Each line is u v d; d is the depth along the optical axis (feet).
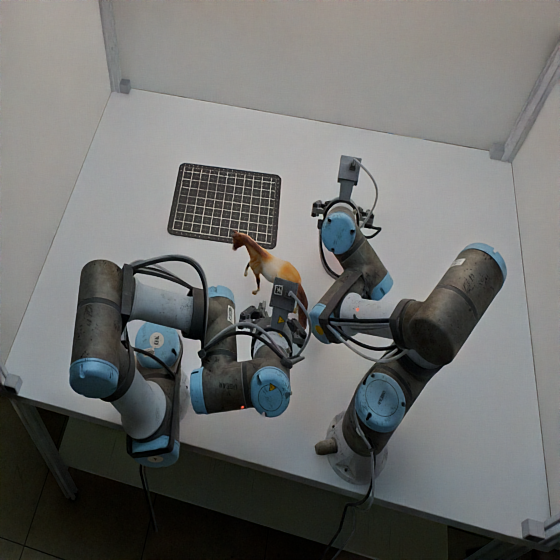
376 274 3.243
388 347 2.815
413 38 4.423
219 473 5.307
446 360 2.546
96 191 4.883
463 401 3.829
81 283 2.772
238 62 5.004
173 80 5.335
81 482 6.077
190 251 4.530
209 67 5.123
